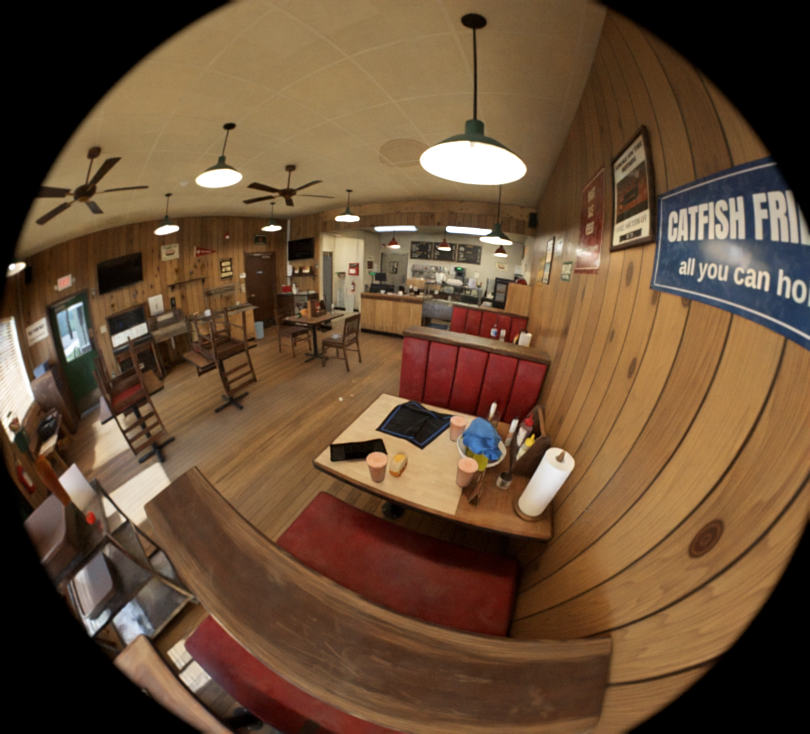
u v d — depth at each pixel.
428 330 1.917
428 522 1.452
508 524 0.744
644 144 0.227
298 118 0.988
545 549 0.690
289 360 3.754
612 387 0.615
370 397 2.912
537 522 0.739
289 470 1.730
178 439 1.684
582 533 0.503
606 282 0.726
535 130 1.047
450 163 0.660
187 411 2.123
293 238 5.076
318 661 0.159
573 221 1.163
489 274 6.557
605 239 0.706
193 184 1.449
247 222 3.856
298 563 0.334
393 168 2.317
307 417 2.422
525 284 3.382
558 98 0.575
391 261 7.517
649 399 0.400
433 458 1.069
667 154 0.168
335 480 1.720
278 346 4.346
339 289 7.387
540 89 0.554
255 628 0.179
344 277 7.237
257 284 4.859
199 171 1.232
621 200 0.493
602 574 0.313
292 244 5.040
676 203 0.222
